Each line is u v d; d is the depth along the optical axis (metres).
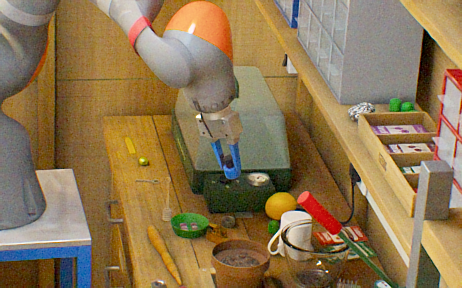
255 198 3.240
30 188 3.109
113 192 3.776
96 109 3.767
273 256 3.062
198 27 2.565
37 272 3.938
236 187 3.238
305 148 3.615
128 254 3.428
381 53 2.726
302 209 3.273
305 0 3.036
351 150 2.553
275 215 3.196
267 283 2.890
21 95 3.707
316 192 3.375
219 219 3.211
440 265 1.465
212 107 2.633
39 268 3.890
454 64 2.688
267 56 3.801
